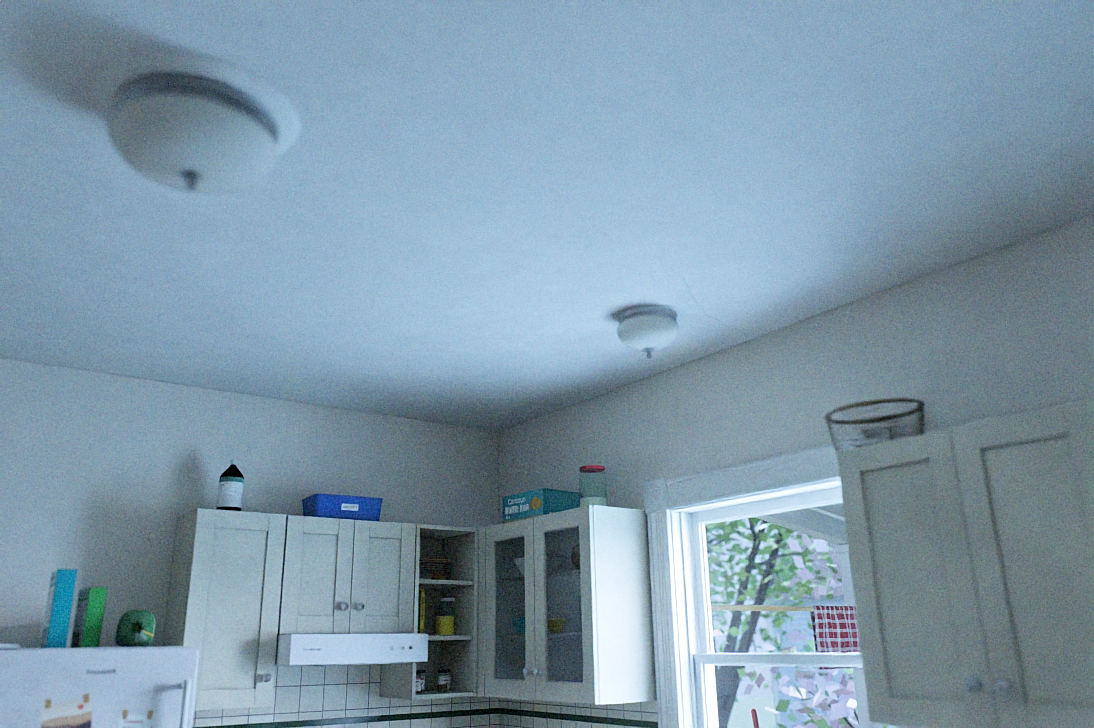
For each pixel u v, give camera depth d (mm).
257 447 3920
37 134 1949
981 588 2146
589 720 3713
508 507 3999
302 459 4029
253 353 3415
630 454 3798
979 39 1686
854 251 2599
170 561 3582
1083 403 2026
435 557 4277
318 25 1621
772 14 1610
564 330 3217
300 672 3766
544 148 2034
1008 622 2081
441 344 3346
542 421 4395
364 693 3906
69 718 2667
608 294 2891
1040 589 2042
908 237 2513
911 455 2360
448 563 4161
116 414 3608
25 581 3268
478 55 1710
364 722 3870
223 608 3360
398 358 3501
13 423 3381
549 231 2443
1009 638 2072
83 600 3029
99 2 1555
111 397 3614
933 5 1594
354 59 1716
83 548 3410
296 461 4009
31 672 2642
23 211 2288
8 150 2009
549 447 4307
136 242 2472
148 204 2262
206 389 3853
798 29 1651
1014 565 2099
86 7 1567
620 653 3362
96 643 2962
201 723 3487
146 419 3672
